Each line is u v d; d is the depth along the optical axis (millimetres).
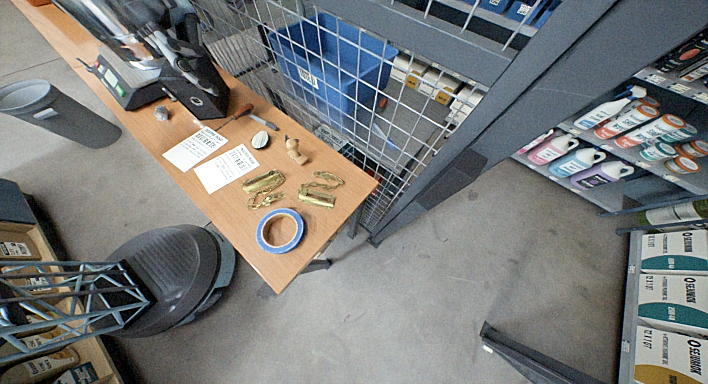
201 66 450
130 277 821
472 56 184
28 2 720
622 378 938
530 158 1523
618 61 126
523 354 836
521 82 174
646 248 1219
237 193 425
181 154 462
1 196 1060
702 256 1002
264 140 475
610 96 1248
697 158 1129
